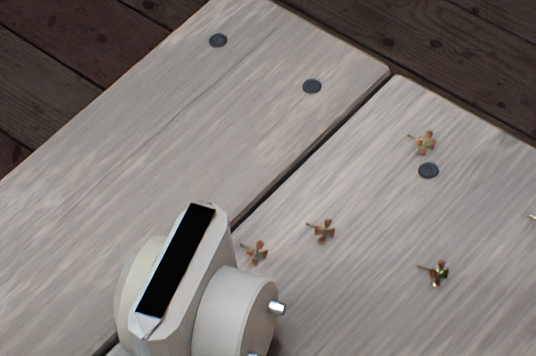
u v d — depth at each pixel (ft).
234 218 1.869
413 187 1.869
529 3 5.986
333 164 1.905
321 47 2.033
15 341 1.779
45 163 1.950
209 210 1.619
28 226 1.887
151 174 1.921
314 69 2.009
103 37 6.099
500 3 6.002
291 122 1.954
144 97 2.006
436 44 5.892
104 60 6.016
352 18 6.026
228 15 2.089
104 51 6.048
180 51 2.054
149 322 1.540
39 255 1.856
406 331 1.738
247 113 1.971
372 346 1.729
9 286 1.831
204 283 1.596
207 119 1.971
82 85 5.940
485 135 1.910
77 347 1.766
